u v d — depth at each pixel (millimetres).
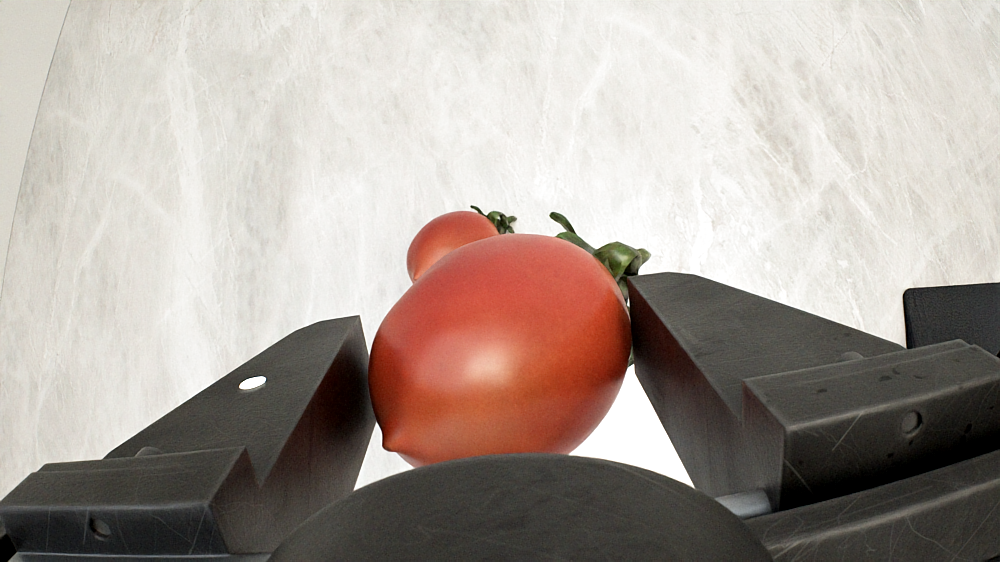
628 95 457
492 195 452
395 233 453
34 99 495
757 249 431
